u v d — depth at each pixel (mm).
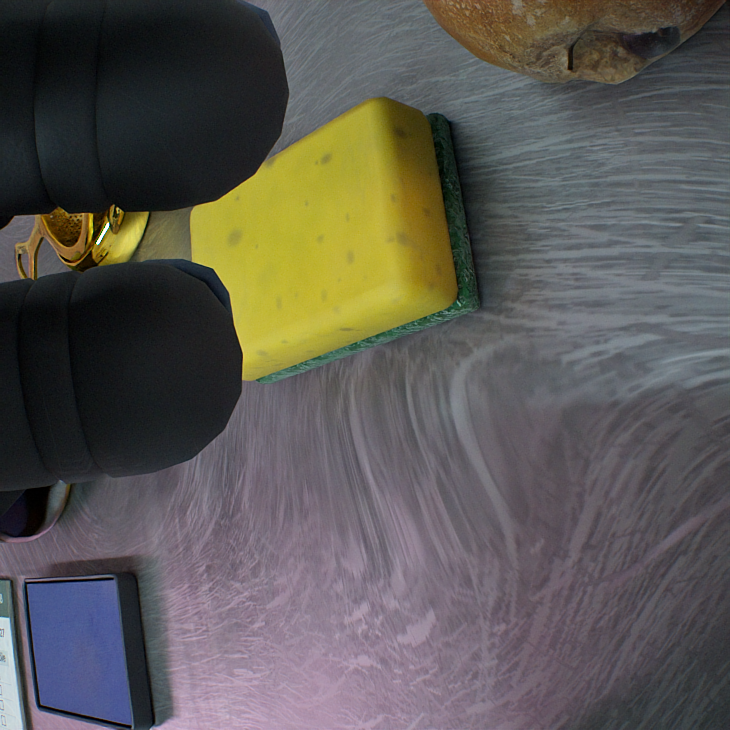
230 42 67
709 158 217
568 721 233
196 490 365
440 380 277
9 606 491
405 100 297
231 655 341
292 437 324
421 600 275
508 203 263
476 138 274
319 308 269
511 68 238
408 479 283
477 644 258
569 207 248
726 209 213
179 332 77
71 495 445
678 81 224
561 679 237
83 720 404
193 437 80
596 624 231
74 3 65
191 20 66
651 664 217
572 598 237
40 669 444
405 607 280
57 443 76
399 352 290
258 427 338
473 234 272
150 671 383
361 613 293
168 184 70
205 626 355
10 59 63
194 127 67
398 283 248
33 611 451
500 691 251
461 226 270
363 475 298
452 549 269
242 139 70
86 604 407
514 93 264
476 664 258
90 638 403
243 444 344
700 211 219
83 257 405
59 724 449
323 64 329
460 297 264
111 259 405
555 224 251
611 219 238
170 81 65
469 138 276
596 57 227
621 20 207
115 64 64
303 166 279
